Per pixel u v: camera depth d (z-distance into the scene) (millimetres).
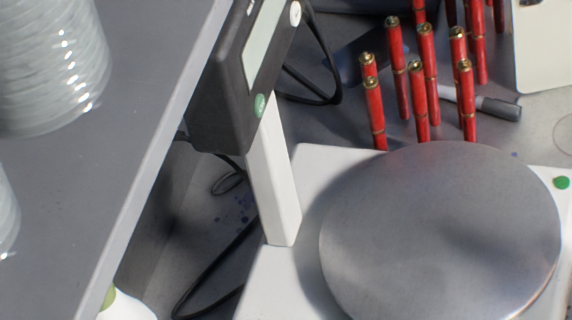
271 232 1247
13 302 740
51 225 776
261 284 1236
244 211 1387
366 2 1550
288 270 1241
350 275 1193
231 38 1005
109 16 901
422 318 1146
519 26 1362
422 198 1240
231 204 1397
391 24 1342
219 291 1320
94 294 743
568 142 1371
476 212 1217
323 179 1312
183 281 1337
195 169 1439
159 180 1345
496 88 1444
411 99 1325
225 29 1008
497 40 1496
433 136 1412
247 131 1054
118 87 849
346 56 1520
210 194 1412
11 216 787
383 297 1170
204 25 876
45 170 809
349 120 1451
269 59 1091
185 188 1415
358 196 1256
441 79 1469
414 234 1212
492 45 1492
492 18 1523
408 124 1431
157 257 1355
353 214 1242
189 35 871
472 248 1189
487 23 1519
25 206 790
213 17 886
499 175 1242
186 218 1395
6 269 758
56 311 730
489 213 1213
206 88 1016
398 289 1173
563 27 1368
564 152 1362
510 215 1207
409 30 1533
